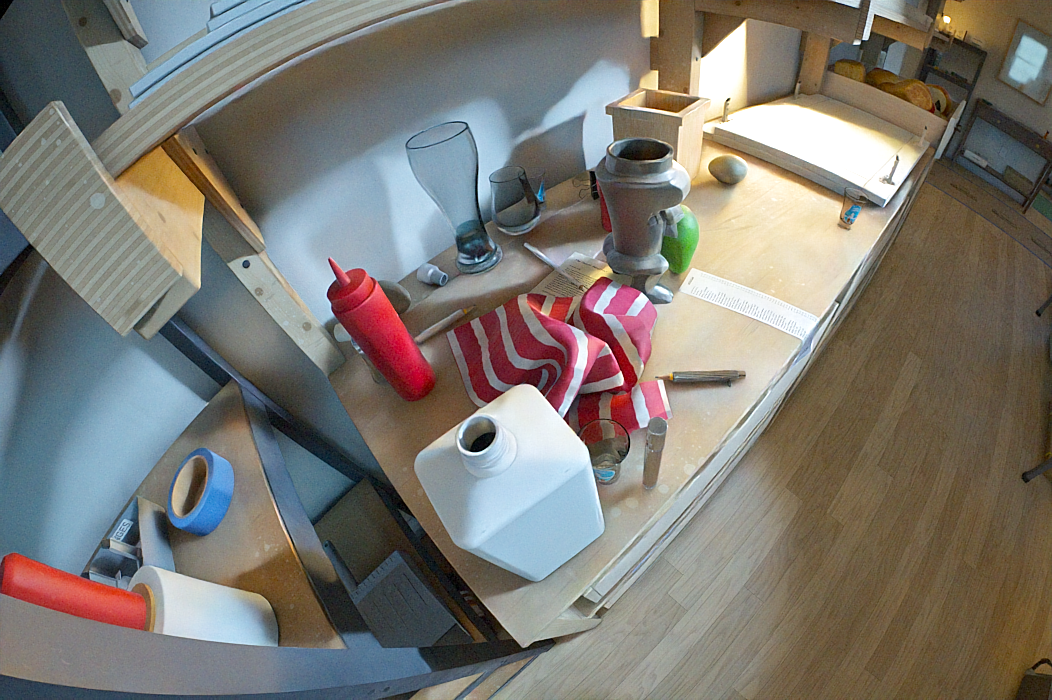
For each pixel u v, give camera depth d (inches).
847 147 28.60
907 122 35.52
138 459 13.70
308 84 11.65
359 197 17.99
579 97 23.78
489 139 21.59
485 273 22.33
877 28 27.20
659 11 20.72
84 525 10.92
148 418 13.57
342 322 12.90
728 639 39.93
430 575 26.32
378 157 17.24
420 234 22.76
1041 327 61.29
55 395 7.85
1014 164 87.52
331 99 13.06
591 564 14.03
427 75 15.73
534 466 8.20
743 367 17.97
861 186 24.49
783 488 48.40
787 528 45.79
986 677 31.83
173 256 3.66
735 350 18.48
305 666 7.72
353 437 28.36
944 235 77.52
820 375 56.68
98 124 4.76
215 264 13.47
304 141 13.52
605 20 19.85
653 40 23.23
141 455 13.83
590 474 9.32
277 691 6.09
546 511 8.96
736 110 37.59
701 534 46.31
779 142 28.17
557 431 8.81
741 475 49.69
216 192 7.77
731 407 16.95
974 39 63.19
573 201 25.85
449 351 19.43
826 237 23.08
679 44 22.30
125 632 3.26
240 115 10.14
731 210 24.62
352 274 12.68
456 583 38.22
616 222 16.54
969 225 81.49
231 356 16.86
